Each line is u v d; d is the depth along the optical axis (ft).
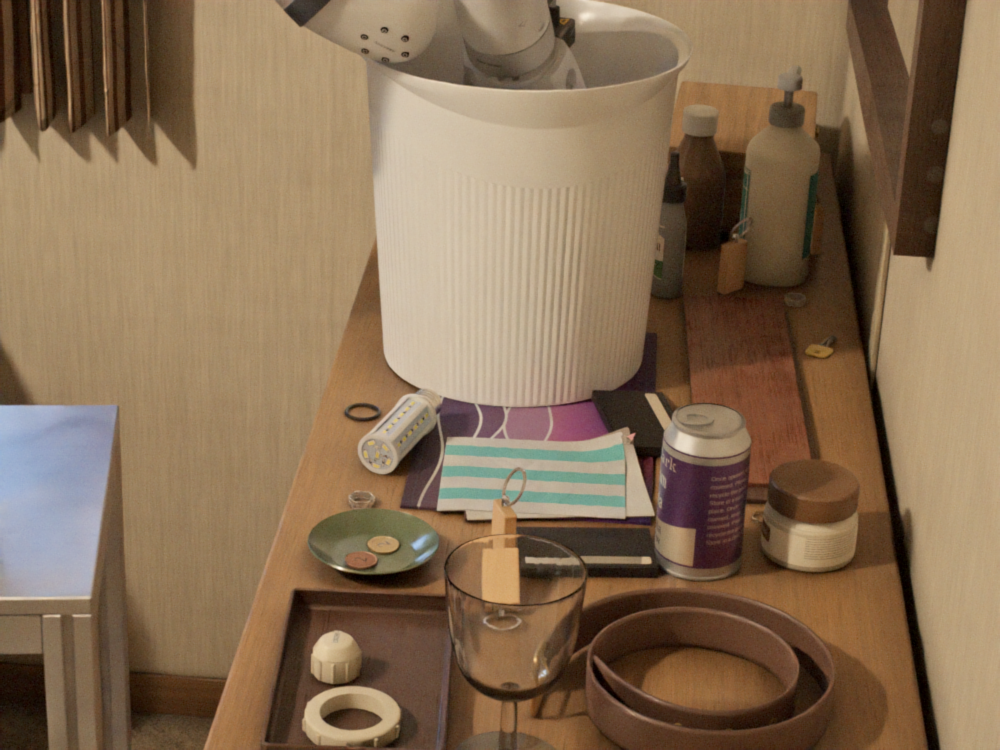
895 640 5.459
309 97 8.765
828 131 8.662
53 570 6.098
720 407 5.667
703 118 7.468
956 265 5.364
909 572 5.836
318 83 8.739
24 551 6.183
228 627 9.806
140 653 9.897
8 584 6.025
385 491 6.039
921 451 5.761
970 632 4.804
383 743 4.954
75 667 6.072
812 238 7.617
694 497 5.579
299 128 8.822
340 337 9.185
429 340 6.485
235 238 9.038
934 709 5.245
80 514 6.378
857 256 7.691
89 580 6.059
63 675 6.078
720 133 7.816
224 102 8.801
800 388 6.667
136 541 9.661
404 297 6.502
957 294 5.317
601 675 5.123
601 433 6.371
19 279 9.186
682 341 6.972
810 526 5.685
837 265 7.565
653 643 5.369
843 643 5.438
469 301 6.358
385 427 6.129
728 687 5.248
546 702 5.166
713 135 7.541
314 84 8.742
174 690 9.937
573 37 6.668
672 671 5.301
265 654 5.303
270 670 5.243
